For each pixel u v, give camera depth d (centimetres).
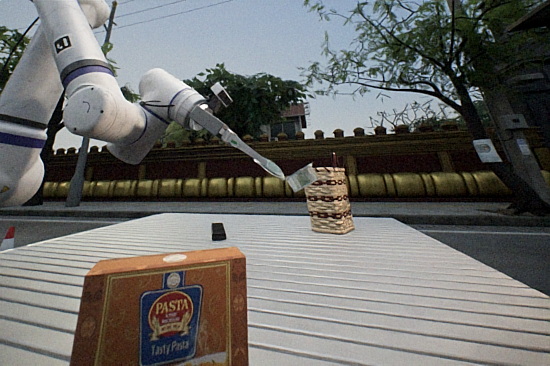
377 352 26.3
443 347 26.9
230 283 19.4
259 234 84.0
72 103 42.8
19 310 36.8
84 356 15.8
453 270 48.4
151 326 17.2
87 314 16.5
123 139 49.3
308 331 30.2
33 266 56.3
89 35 54.1
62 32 50.8
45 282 47.0
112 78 50.2
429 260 54.3
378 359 25.3
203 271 19.2
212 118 49.9
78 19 55.1
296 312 34.5
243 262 20.2
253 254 62.1
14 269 54.6
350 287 42.1
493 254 264.4
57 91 71.1
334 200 83.6
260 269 51.2
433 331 29.7
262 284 43.9
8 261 60.3
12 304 38.7
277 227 94.6
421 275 46.3
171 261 19.7
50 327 32.9
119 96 47.7
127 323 16.9
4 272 52.9
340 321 32.4
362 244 68.3
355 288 41.8
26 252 67.9
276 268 51.6
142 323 17.1
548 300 36.2
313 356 26.4
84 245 74.1
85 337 16.1
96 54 51.2
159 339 17.1
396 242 69.5
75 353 15.7
